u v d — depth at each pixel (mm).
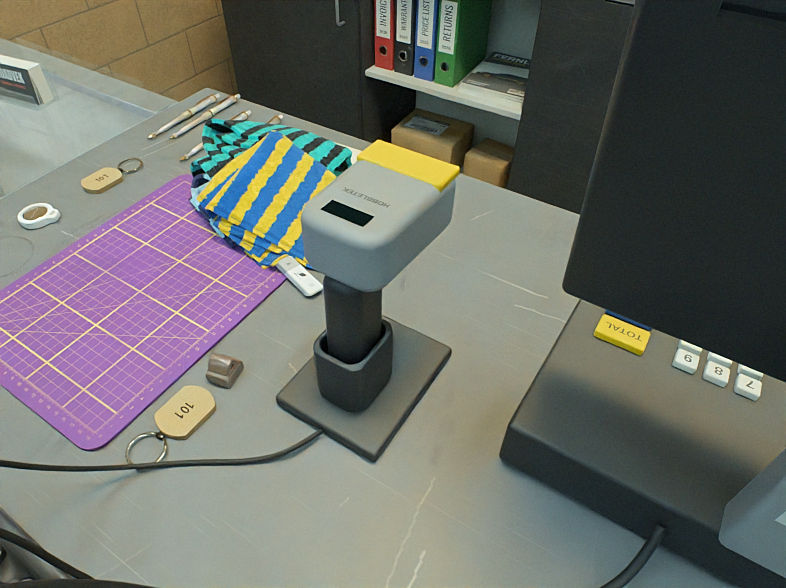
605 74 1433
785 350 271
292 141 607
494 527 372
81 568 353
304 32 1885
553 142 1632
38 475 397
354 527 372
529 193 1788
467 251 566
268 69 2084
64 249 563
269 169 569
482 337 487
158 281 531
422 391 437
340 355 386
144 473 399
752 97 191
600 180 255
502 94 1704
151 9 2222
